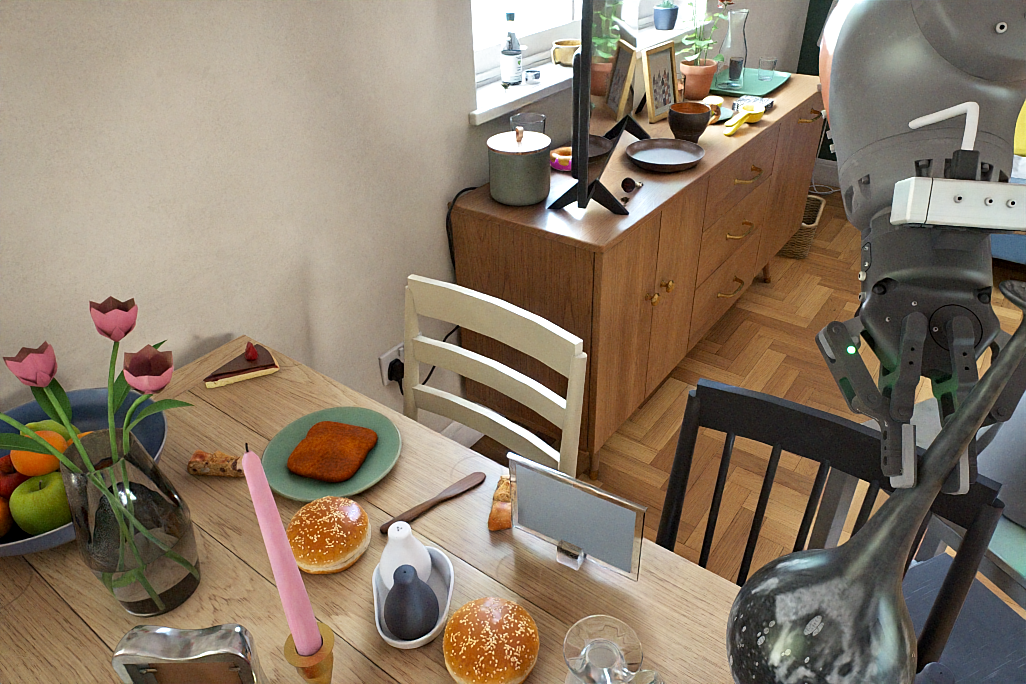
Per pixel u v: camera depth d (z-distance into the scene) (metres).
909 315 0.442
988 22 0.416
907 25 0.445
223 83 1.168
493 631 0.732
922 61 0.445
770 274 2.983
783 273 2.987
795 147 2.421
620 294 1.627
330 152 1.389
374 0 1.360
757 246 2.424
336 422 1.067
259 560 0.881
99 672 0.762
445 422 2.016
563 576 0.848
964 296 0.449
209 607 0.826
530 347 1.168
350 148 1.426
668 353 2.025
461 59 1.605
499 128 1.795
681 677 0.738
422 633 0.767
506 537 0.900
